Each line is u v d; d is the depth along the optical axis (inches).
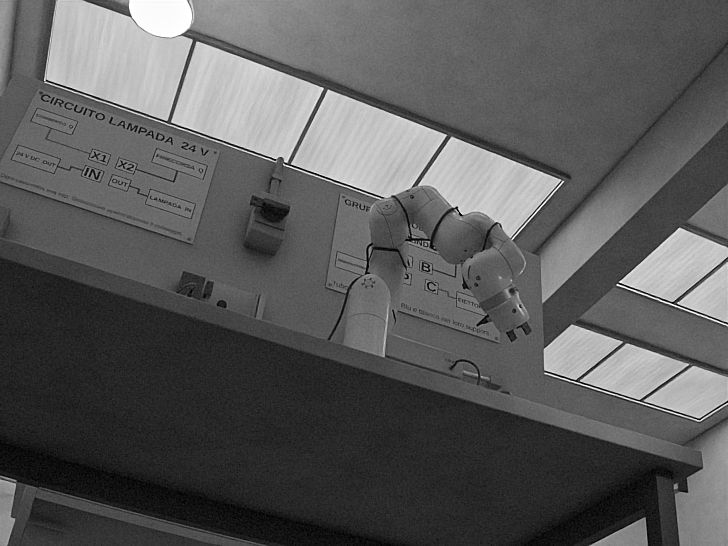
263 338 49.16
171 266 71.52
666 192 277.26
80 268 46.93
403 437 57.16
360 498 66.31
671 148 276.83
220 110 308.13
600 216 309.76
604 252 304.73
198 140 80.56
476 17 265.92
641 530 475.10
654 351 400.24
